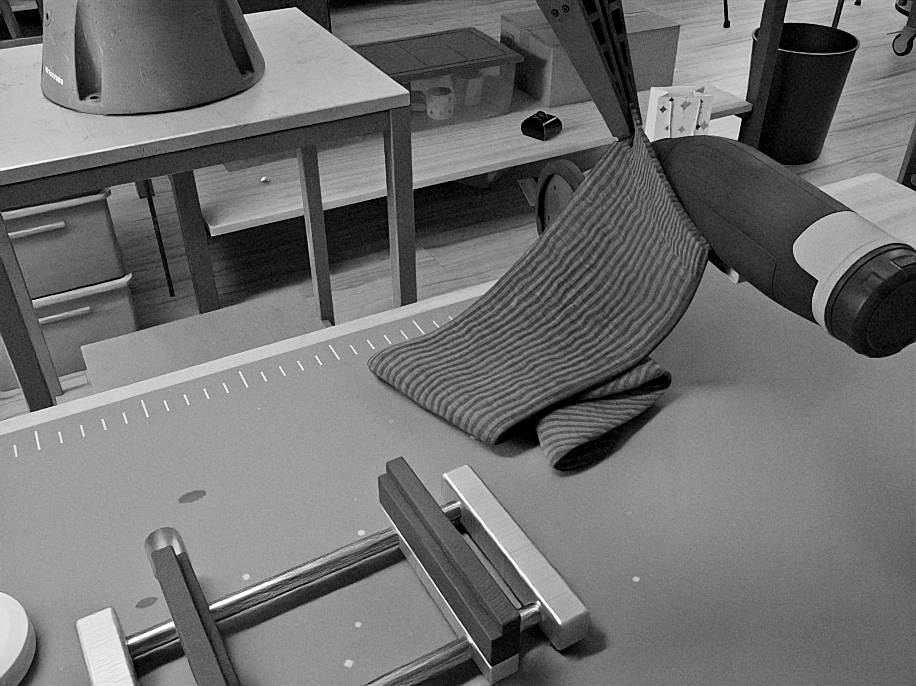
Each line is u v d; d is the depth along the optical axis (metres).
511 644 0.304
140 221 2.230
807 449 0.414
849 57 2.312
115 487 0.396
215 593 0.349
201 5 0.903
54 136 0.862
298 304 1.346
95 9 0.867
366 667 0.322
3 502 0.389
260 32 1.124
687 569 0.358
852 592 0.349
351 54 1.055
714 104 2.263
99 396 0.451
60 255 1.595
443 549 0.325
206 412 0.437
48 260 1.589
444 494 0.381
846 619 0.338
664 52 2.300
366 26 3.529
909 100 2.873
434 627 0.336
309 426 0.429
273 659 0.325
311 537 0.372
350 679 0.319
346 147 2.056
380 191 1.883
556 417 0.413
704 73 3.083
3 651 0.313
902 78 3.037
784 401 0.443
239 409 0.439
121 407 0.440
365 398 0.445
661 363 0.468
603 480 0.399
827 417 0.433
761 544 0.368
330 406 0.440
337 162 1.990
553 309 0.454
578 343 0.446
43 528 0.377
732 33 3.443
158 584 0.353
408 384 0.433
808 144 2.444
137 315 1.893
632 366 0.438
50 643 0.331
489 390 0.422
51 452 0.414
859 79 3.030
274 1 3.015
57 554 0.365
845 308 0.304
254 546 0.368
